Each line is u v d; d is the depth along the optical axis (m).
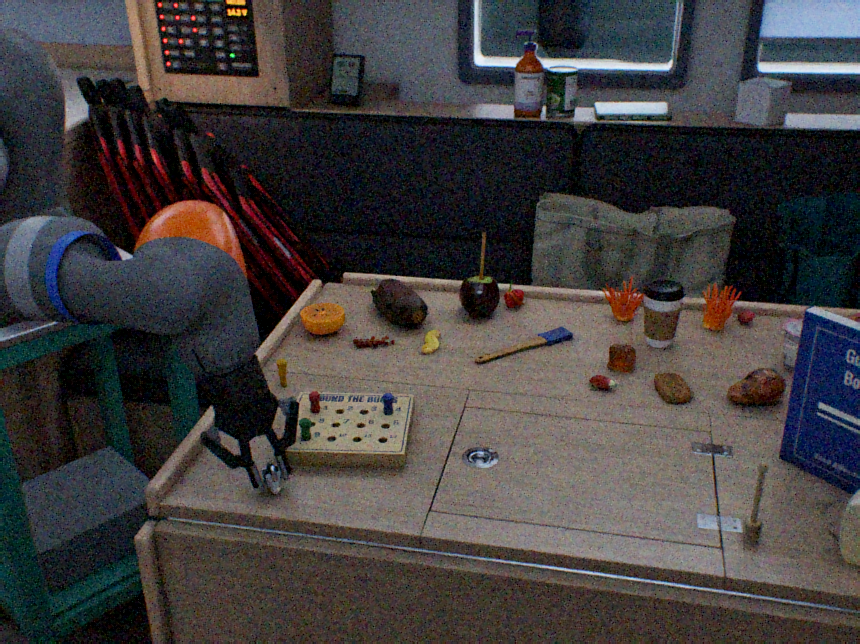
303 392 1.451
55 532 1.831
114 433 2.128
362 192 2.425
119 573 1.873
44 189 1.604
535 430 1.392
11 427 2.040
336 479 1.291
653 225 2.159
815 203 2.134
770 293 2.308
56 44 2.812
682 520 1.205
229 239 1.158
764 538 1.174
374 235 2.471
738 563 1.134
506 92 2.718
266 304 2.276
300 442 1.329
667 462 1.317
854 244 2.145
